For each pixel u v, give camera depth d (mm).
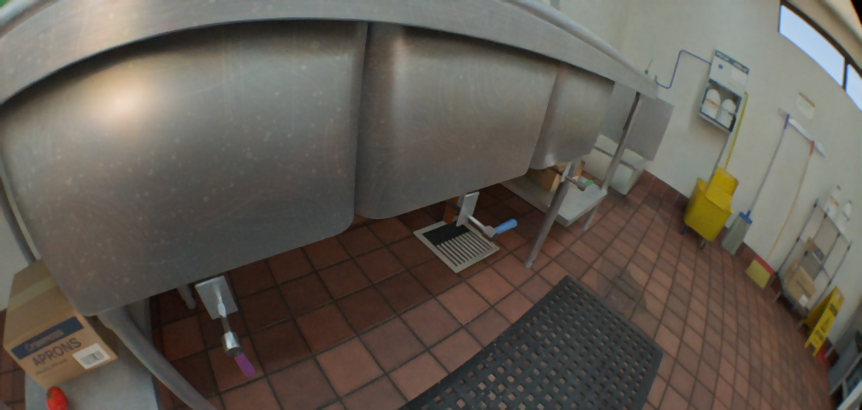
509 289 1124
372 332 893
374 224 1337
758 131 1282
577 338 939
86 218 166
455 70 370
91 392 280
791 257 1102
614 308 1088
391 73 324
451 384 771
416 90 352
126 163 181
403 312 978
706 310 1090
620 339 938
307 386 707
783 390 498
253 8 153
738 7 995
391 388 748
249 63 218
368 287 1043
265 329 824
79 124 130
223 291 321
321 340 836
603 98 756
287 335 825
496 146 525
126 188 190
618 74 601
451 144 447
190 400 402
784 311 1047
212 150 238
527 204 1692
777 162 1165
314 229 371
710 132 1716
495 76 423
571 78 572
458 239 1324
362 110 357
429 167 445
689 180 2009
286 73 246
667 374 794
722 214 1393
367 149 382
